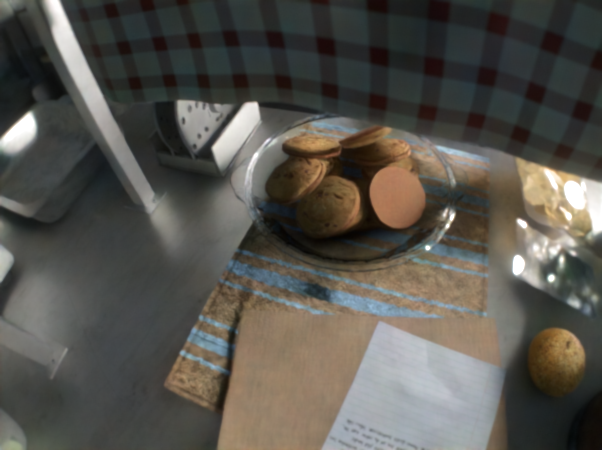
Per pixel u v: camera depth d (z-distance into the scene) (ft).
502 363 1.021
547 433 0.849
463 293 1.179
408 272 1.254
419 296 1.193
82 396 1.064
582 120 0.522
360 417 0.960
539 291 1.153
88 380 1.101
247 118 1.719
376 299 1.204
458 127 0.677
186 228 1.482
